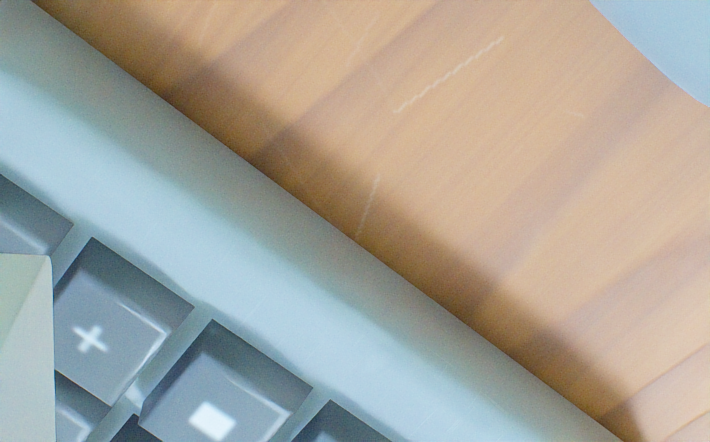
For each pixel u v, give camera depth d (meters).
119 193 0.234
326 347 0.240
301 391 0.242
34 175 0.236
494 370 0.245
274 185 0.245
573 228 0.239
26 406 0.091
